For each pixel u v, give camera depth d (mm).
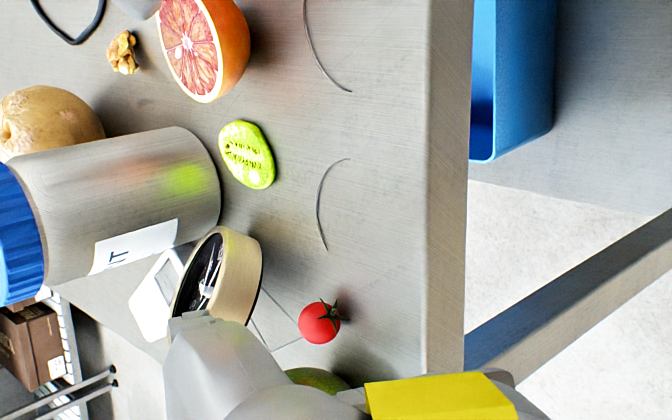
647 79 853
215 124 477
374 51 353
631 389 1275
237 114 455
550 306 583
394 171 365
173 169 466
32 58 678
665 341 1205
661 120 854
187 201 471
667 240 715
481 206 1410
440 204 363
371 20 350
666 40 828
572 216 1268
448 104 349
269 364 255
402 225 370
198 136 497
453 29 339
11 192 398
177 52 423
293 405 203
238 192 478
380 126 364
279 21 401
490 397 188
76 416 3072
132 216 444
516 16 834
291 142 421
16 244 394
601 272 645
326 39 377
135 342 677
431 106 340
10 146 516
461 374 214
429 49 330
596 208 1231
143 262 618
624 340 1259
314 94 395
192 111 495
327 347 449
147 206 450
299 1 385
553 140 963
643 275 684
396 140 358
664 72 838
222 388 240
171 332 317
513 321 560
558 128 953
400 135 355
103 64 575
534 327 550
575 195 960
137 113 555
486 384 200
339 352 440
